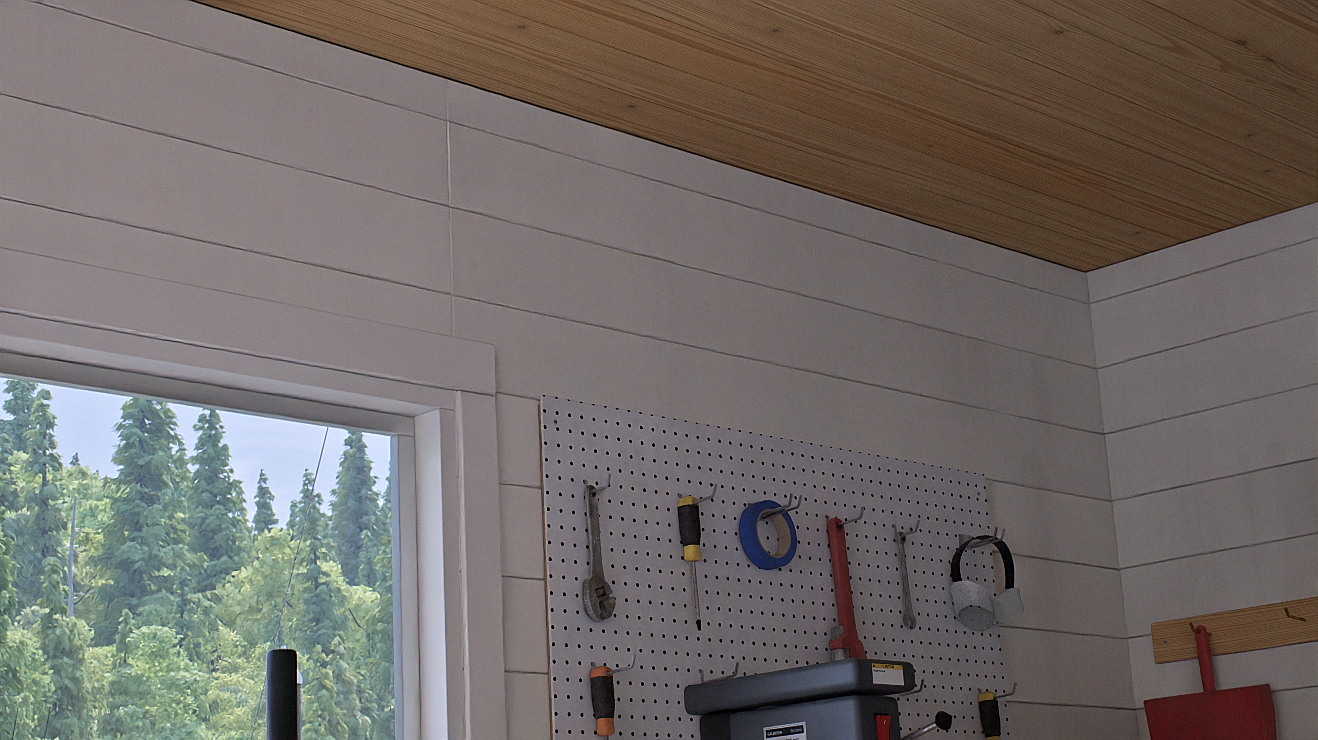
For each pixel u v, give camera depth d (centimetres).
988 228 407.1
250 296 286.0
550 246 329.9
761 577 343.3
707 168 360.7
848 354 376.4
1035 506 406.3
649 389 338.3
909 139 358.4
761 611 341.4
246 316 284.6
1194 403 414.6
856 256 384.5
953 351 399.0
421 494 306.4
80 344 267.1
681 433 337.7
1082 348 430.7
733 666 333.9
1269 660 394.8
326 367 293.8
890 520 370.2
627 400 334.1
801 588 349.5
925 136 357.4
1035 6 308.7
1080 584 411.0
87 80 276.9
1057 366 422.7
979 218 401.0
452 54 314.2
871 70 328.5
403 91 315.5
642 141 350.6
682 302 348.5
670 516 331.6
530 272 325.5
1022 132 358.1
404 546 303.5
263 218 291.8
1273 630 392.9
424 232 312.1
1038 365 418.1
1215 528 407.1
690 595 330.7
